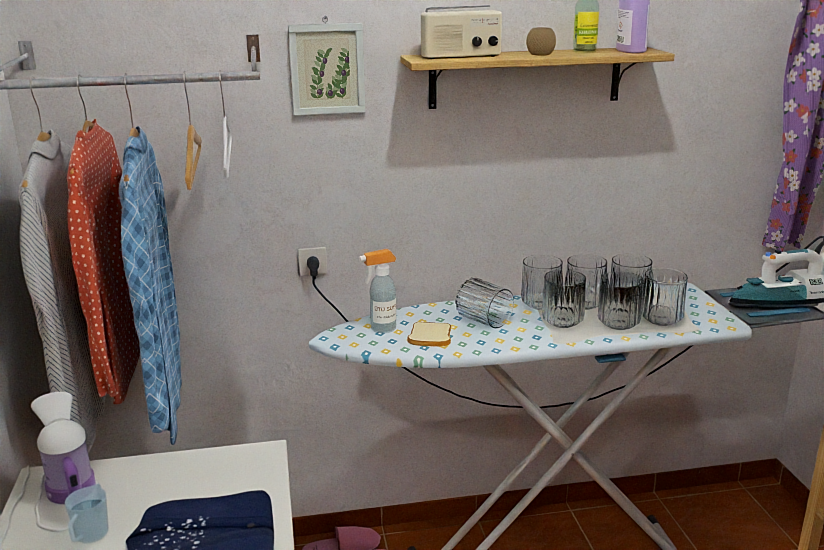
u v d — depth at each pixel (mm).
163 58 2138
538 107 2367
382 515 2786
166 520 1632
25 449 2027
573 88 2365
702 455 2953
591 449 2854
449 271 2508
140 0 2078
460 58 2160
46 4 2044
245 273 2394
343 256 2429
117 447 2526
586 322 2189
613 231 2558
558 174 2455
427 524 2809
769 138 2536
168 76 1874
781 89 2482
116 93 2149
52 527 1683
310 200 2348
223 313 2427
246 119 2233
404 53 2244
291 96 2232
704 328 2148
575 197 2492
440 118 2328
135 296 1800
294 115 2252
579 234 2540
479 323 2191
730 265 2679
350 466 2703
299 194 2336
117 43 2105
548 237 2525
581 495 2908
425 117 2319
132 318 2176
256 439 2603
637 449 2890
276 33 2165
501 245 2507
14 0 2028
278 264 2402
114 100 2155
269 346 2493
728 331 2130
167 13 2101
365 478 2731
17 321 2042
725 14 2365
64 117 2148
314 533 2764
